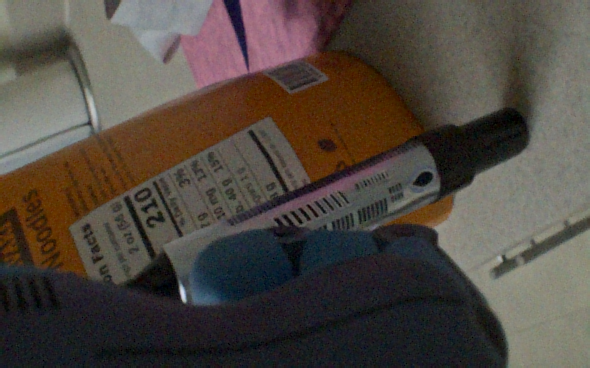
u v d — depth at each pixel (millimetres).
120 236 329
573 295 1742
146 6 507
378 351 90
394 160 275
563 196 290
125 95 1002
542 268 1821
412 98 369
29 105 1218
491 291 2055
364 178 269
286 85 379
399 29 361
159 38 600
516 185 315
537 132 294
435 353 93
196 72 664
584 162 274
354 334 90
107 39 1005
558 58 271
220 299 134
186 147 357
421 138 283
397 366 90
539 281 1847
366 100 370
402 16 355
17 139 1217
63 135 1267
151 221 332
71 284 82
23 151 1242
